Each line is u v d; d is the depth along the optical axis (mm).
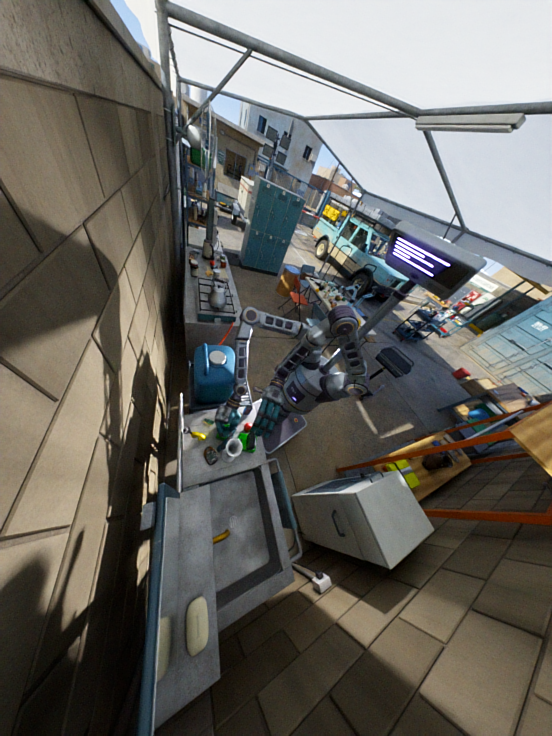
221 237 5664
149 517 207
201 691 377
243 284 4144
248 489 1076
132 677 718
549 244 1861
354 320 653
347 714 501
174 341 2436
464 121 1329
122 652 633
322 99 1902
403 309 7390
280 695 594
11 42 252
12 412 249
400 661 577
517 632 553
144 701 152
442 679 507
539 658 490
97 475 469
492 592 692
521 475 1572
